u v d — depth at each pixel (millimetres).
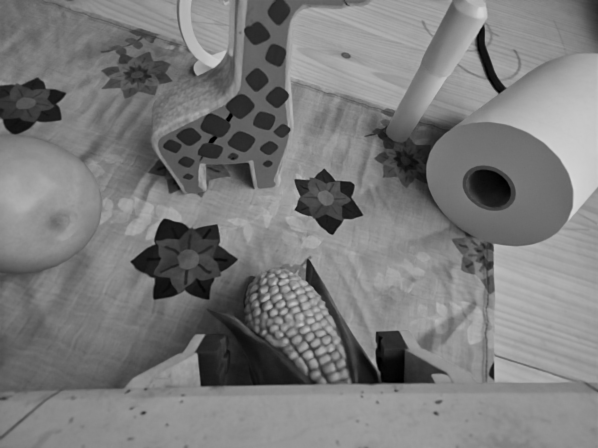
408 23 337
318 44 304
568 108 175
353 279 209
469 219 224
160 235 204
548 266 235
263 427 82
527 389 93
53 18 269
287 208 224
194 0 306
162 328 181
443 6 359
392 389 95
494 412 85
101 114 236
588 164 169
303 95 272
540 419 82
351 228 225
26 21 264
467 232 232
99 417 88
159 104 168
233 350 182
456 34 182
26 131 222
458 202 223
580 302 227
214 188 223
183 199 216
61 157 158
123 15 284
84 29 269
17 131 221
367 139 261
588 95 182
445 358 196
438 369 115
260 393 94
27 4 272
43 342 171
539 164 169
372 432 80
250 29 122
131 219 206
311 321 141
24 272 161
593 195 271
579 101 179
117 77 253
